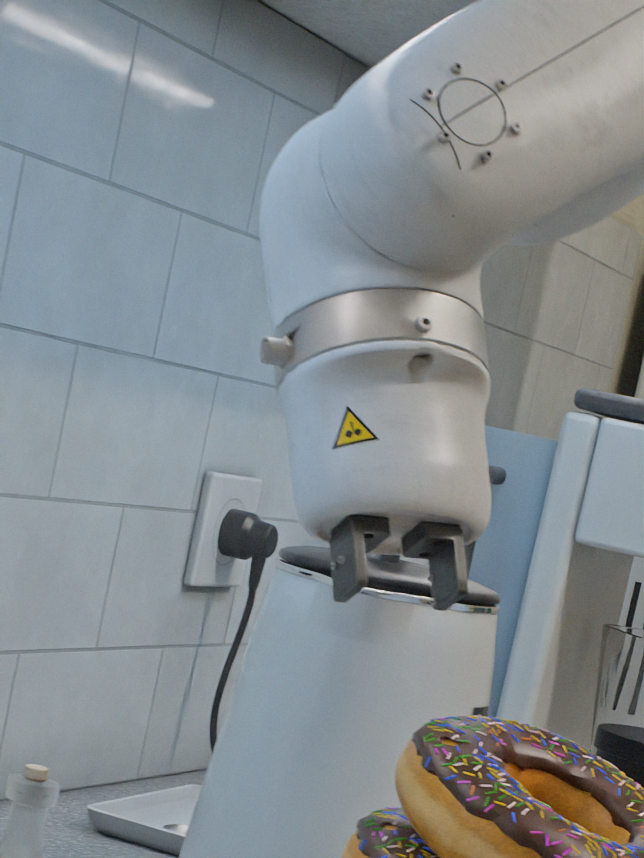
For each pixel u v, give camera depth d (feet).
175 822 4.759
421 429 2.469
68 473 4.547
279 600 3.598
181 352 4.864
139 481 4.837
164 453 4.910
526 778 2.311
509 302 6.708
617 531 5.216
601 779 2.325
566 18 2.475
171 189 4.642
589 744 5.877
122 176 4.447
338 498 2.442
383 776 3.514
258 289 5.132
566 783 2.324
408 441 2.458
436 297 2.480
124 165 4.443
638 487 5.189
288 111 5.044
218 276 4.934
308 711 3.516
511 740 2.304
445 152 2.358
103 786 5.041
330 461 2.450
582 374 7.553
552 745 2.334
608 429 5.211
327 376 2.468
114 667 4.949
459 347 2.483
